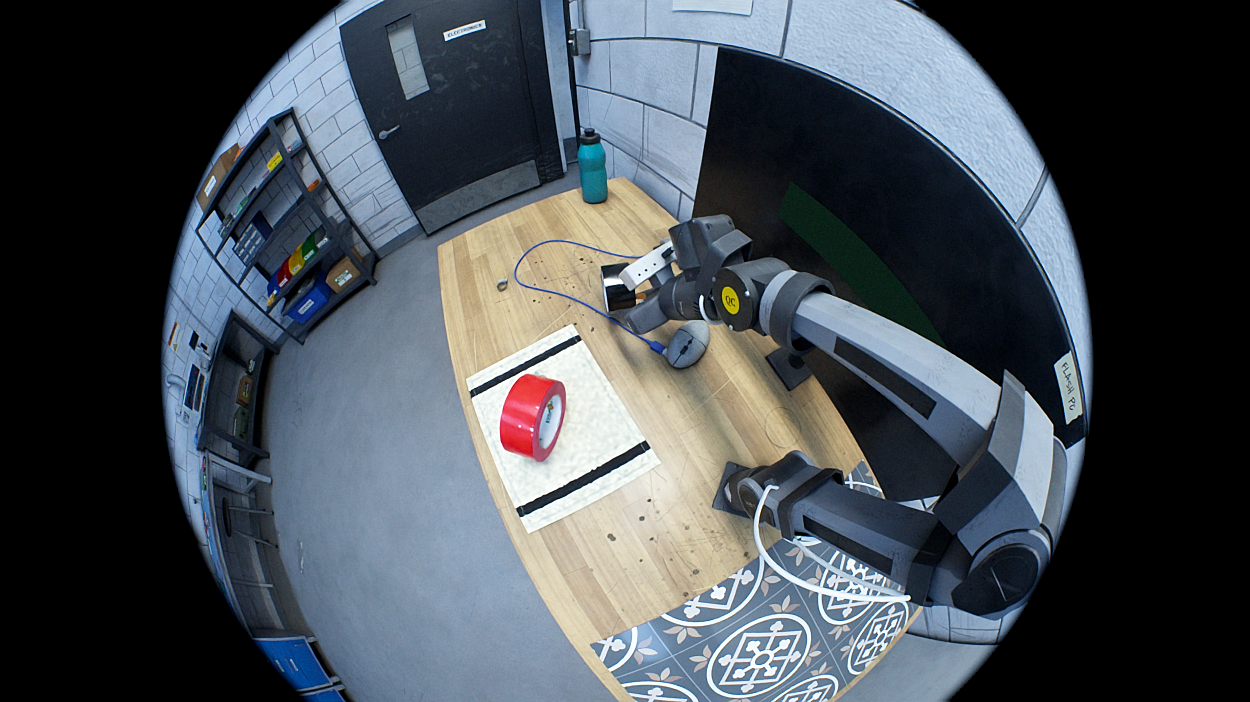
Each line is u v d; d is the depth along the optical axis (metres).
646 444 0.431
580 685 0.664
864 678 0.216
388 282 1.632
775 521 0.234
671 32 0.297
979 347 0.104
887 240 0.163
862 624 0.251
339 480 1.001
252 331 0.987
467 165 1.537
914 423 0.195
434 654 0.646
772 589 0.321
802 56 0.173
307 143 0.560
